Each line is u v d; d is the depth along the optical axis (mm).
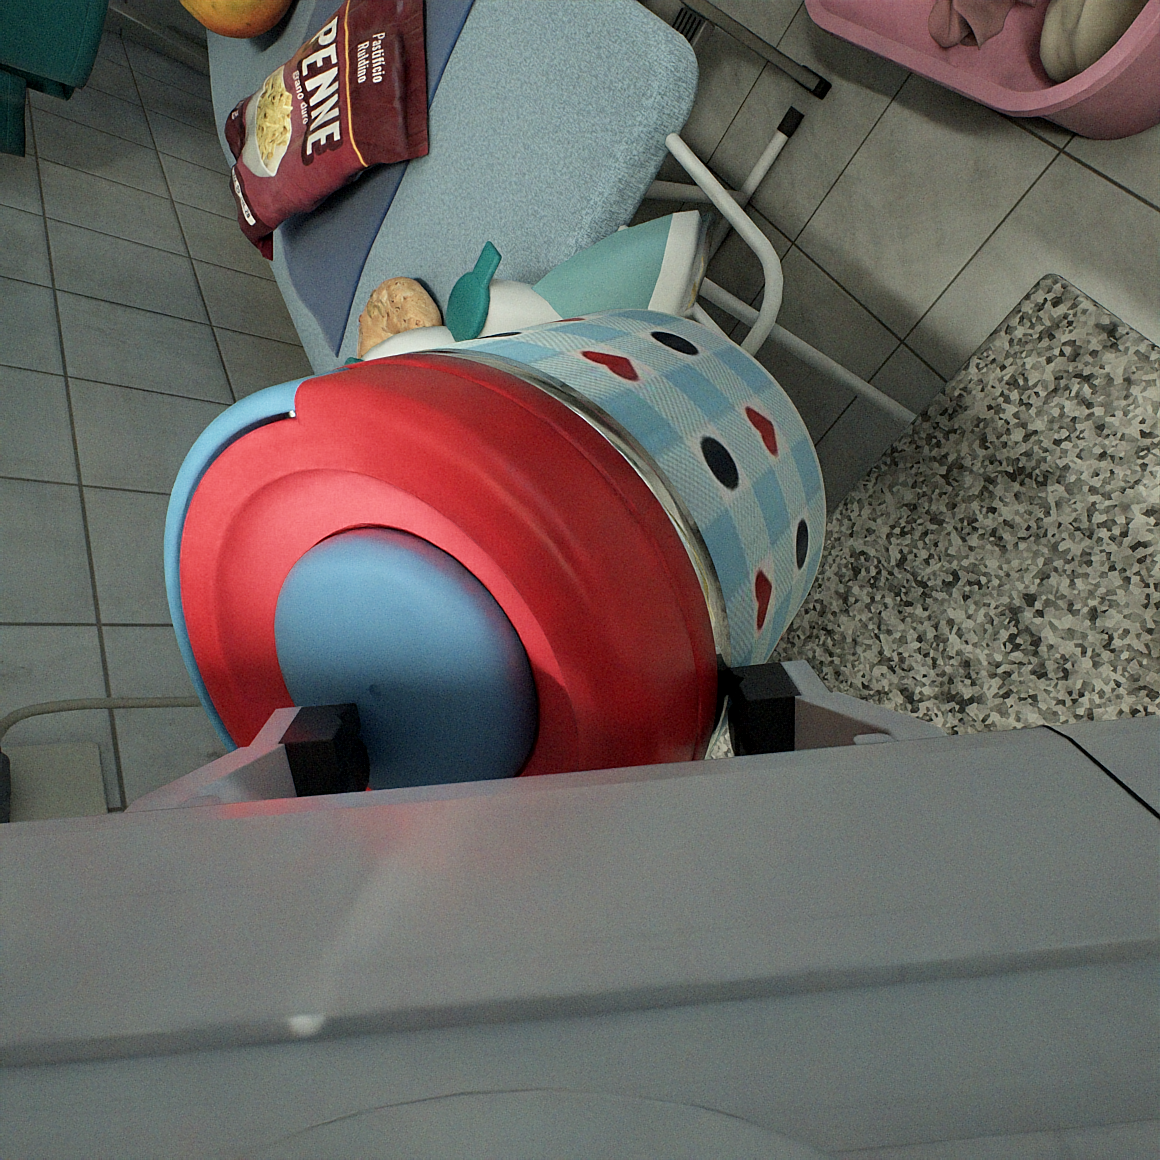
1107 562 237
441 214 548
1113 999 66
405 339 360
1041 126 1072
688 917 76
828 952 70
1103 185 1014
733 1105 60
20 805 452
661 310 385
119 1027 69
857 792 92
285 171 613
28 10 787
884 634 292
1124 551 234
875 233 1257
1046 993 67
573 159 439
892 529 291
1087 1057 61
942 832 84
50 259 831
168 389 783
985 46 1127
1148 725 100
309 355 726
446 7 549
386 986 71
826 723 130
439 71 554
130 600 594
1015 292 1093
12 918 84
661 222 370
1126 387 235
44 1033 69
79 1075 67
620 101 410
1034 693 252
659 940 73
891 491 291
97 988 73
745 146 1460
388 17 569
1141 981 67
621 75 410
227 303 947
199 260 983
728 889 79
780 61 1288
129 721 528
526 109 474
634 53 403
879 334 1248
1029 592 254
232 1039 69
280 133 620
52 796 464
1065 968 69
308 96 602
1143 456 231
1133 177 988
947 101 1172
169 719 544
